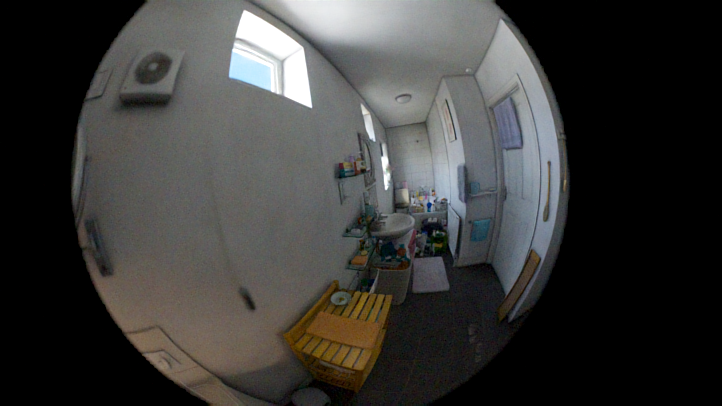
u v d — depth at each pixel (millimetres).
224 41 335
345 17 614
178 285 204
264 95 521
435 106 1970
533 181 344
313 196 742
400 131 3700
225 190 381
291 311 505
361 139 1476
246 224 426
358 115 1635
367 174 1525
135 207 157
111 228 82
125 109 113
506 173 825
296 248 599
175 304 172
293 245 587
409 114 2761
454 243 1444
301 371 411
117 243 89
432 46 755
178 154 267
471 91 1023
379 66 1215
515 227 585
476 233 1124
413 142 3556
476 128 1094
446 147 1916
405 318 924
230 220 382
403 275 1108
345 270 978
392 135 3831
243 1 336
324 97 955
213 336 211
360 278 1199
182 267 232
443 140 2001
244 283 373
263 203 492
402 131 3671
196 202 303
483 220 1087
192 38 224
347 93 1413
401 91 1757
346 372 326
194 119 301
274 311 435
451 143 1634
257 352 297
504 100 574
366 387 291
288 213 588
